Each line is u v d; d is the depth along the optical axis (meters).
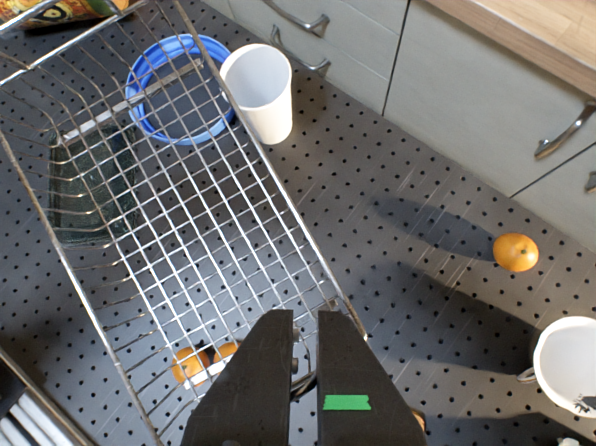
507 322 0.513
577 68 0.463
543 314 0.511
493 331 0.513
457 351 0.513
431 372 0.511
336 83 1.001
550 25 0.465
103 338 0.206
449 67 0.670
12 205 0.628
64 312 0.582
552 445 0.480
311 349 0.533
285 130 0.574
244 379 0.148
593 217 0.741
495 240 0.516
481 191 0.552
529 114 0.634
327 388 0.145
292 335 0.172
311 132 0.598
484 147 0.792
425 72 0.724
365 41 0.769
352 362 0.156
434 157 0.569
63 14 0.622
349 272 0.549
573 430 0.480
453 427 0.495
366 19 0.713
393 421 0.134
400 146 0.578
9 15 0.613
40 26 0.654
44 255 0.604
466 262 0.534
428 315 0.526
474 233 0.541
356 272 0.548
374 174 0.574
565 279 0.516
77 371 0.562
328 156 0.587
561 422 0.484
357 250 0.554
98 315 0.575
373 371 0.152
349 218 0.564
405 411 0.137
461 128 0.792
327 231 0.564
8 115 0.664
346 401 0.140
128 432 0.537
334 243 0.559
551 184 0.745
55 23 0.649
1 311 0.593
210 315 0.557
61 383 0.561
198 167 0.606
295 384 0.200
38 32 0.693
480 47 0.589
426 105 0.808
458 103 0.733
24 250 0.610
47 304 0.587
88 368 0.561
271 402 0.139
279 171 0.591
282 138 0.592
